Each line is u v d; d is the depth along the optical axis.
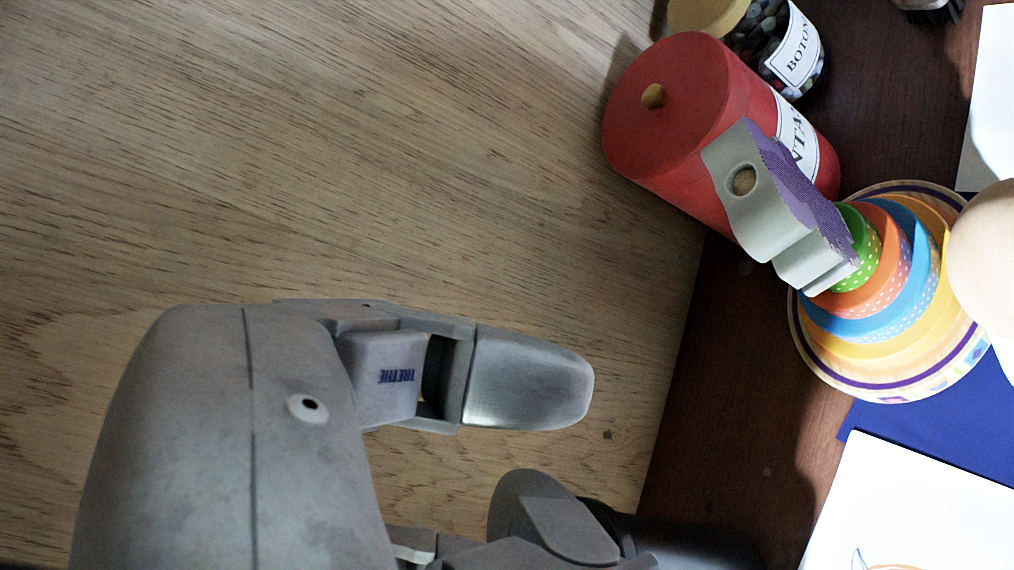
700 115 0.420
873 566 0.394
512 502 0.144
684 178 0.435
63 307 0.314
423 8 0.419
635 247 0.537
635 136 0.462
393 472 0.426
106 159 0.322
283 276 0.379
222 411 0.082
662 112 0.448
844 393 0.448
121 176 0.326
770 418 0.488
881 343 0.395
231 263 0.362
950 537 0.362
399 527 0.176
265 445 0.080
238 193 0.362
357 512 0.080
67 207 0.312
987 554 0.342
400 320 0.160
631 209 0.532
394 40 0.409
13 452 0.302
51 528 0.313
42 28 0.298
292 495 0.076
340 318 0.141
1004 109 0.404
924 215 0.394
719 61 0.419
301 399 0.088
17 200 0.298
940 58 0.452
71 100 0.309
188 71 0.342
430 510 0.443
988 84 0.417
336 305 0.156
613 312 0.527
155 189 0.337
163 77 0.335
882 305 0.378
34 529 0.308
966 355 0.367
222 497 0.072
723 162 0.348
